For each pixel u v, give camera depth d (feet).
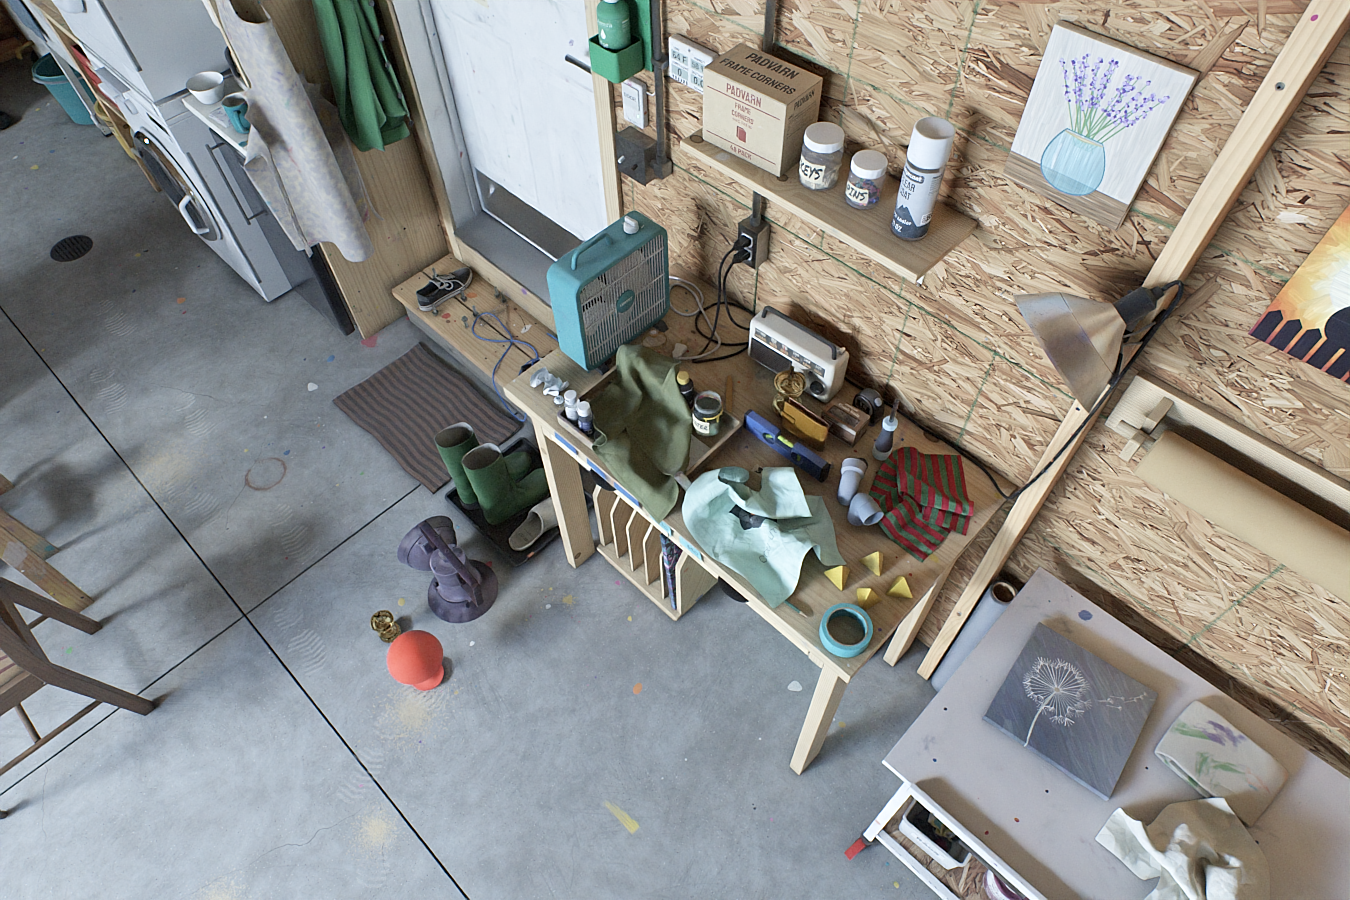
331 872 7.437
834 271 6.127
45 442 10.283
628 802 7.715
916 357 6.054
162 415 10.485
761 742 7.998
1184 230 3.834
